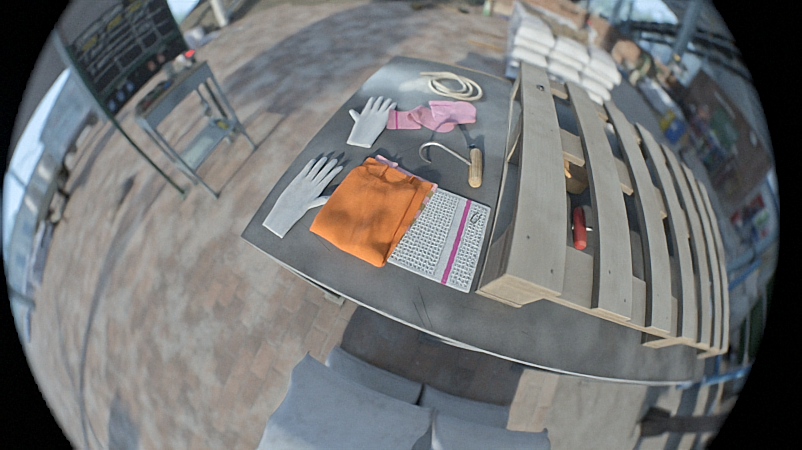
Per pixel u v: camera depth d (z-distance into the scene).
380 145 0.593
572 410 0.803
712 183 1.673
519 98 0.660
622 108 2.365
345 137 0.613
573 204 0.496
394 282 0.426
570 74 1.839
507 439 0.493
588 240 0.446
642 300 0.251
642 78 3.408
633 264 0.403
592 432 0.676
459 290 0.414
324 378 0.629
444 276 0.425
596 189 0.345
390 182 0.522
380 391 0.871
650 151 0.422
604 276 0.266
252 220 0.498
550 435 0.752
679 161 1.880
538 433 0.499
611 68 1.460
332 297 1.221
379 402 0.604
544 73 0.573
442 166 0.554
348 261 0.448
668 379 0.213
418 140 0.599
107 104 0.598
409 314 0.397
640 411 0.602
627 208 0.486
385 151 0.582
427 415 0.586
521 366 0.950
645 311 0.240
